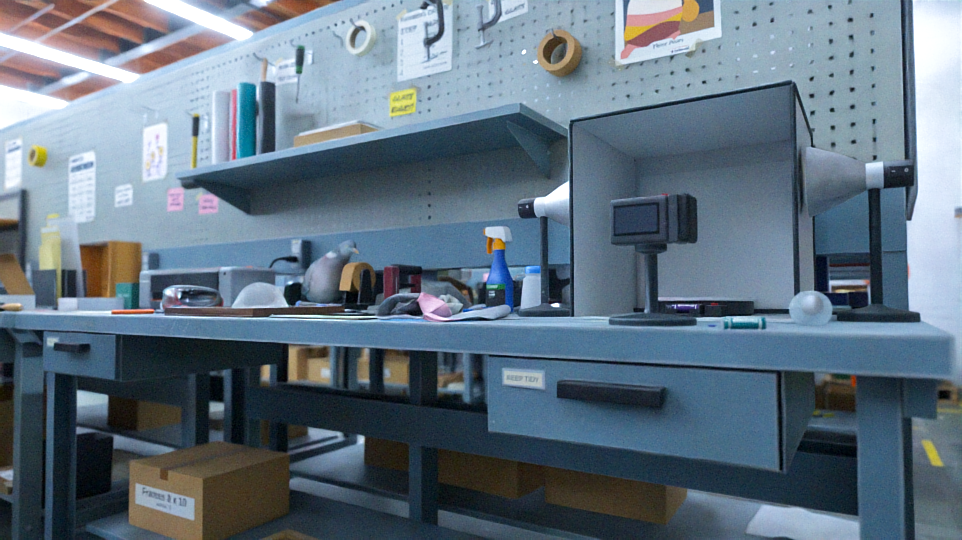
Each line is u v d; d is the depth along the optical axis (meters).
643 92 1.643
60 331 1.670
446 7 1.889
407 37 1.972
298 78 2.171
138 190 2.845
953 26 6.258
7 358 1.984
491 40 1.737
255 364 1.828
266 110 2.118
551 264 1.676
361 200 2.068
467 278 2.513
